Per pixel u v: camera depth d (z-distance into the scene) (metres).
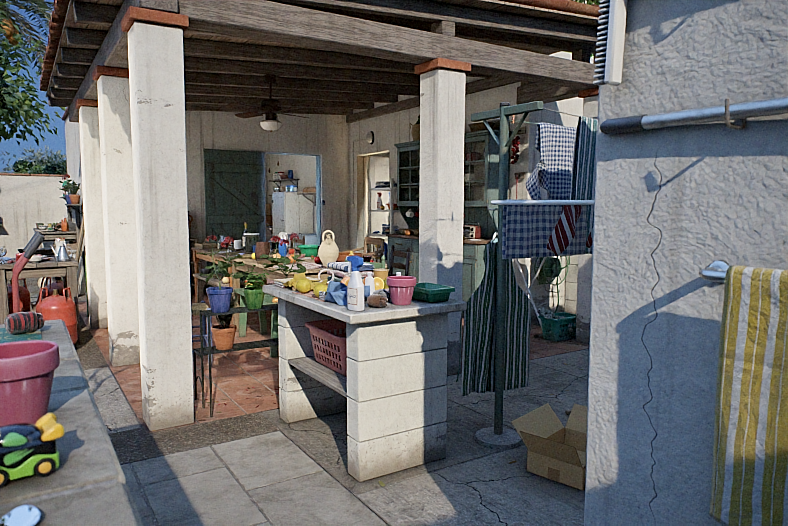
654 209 1.301
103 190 4.599
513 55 4.557
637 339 1.353
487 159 6.303
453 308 2.839
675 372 1.278
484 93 6.765
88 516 0.709
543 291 6.522
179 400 3.388
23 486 0.781
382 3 3.937
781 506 1.021
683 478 1.275
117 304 4.601
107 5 3.921
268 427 3.371
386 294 2.851
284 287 3.326
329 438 3.215
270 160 12.560
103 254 6.014
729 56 1.150
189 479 2.734
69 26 4.370
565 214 1.797
